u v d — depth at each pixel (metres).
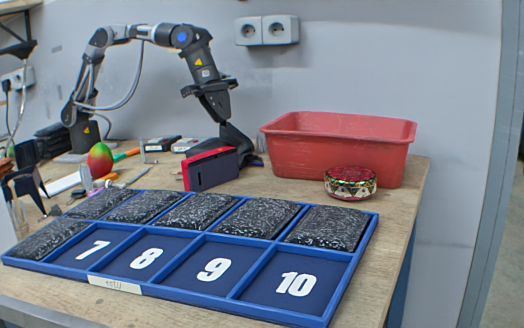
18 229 0.702
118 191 0.727
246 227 0.570
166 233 0.603
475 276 1.070
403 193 0.729
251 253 0.553
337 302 0.455
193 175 0.725
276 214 0.600
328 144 0.715
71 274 0.525
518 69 0.712
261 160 0.898
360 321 0.445
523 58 0.690
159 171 0.883
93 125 1.069
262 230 0.562
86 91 0.963
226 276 0.511
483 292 1.088
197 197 0.668
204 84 0.792
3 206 0.598
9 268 0.578
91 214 0.656
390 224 0.626
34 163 1.054
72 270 0.520
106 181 0.809
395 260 0.541
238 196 0.682
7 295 0.515
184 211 0.625
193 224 0.593
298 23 0.828
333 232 0.550
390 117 0.836
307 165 0.758
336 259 0.530
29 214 0.759
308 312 0.451
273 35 0.835
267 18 0.799
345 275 0.483
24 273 0.561
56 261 0.570
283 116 0.836
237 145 0.883
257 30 0.826
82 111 1.001
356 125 0.861
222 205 0.647
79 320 0.461
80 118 1.017
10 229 0.627
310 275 0.506
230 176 0.790
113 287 0.506
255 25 0.818
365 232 0.593
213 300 0.455
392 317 1.201
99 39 0.802
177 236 0.600
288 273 0.511
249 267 0.526
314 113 0.874
